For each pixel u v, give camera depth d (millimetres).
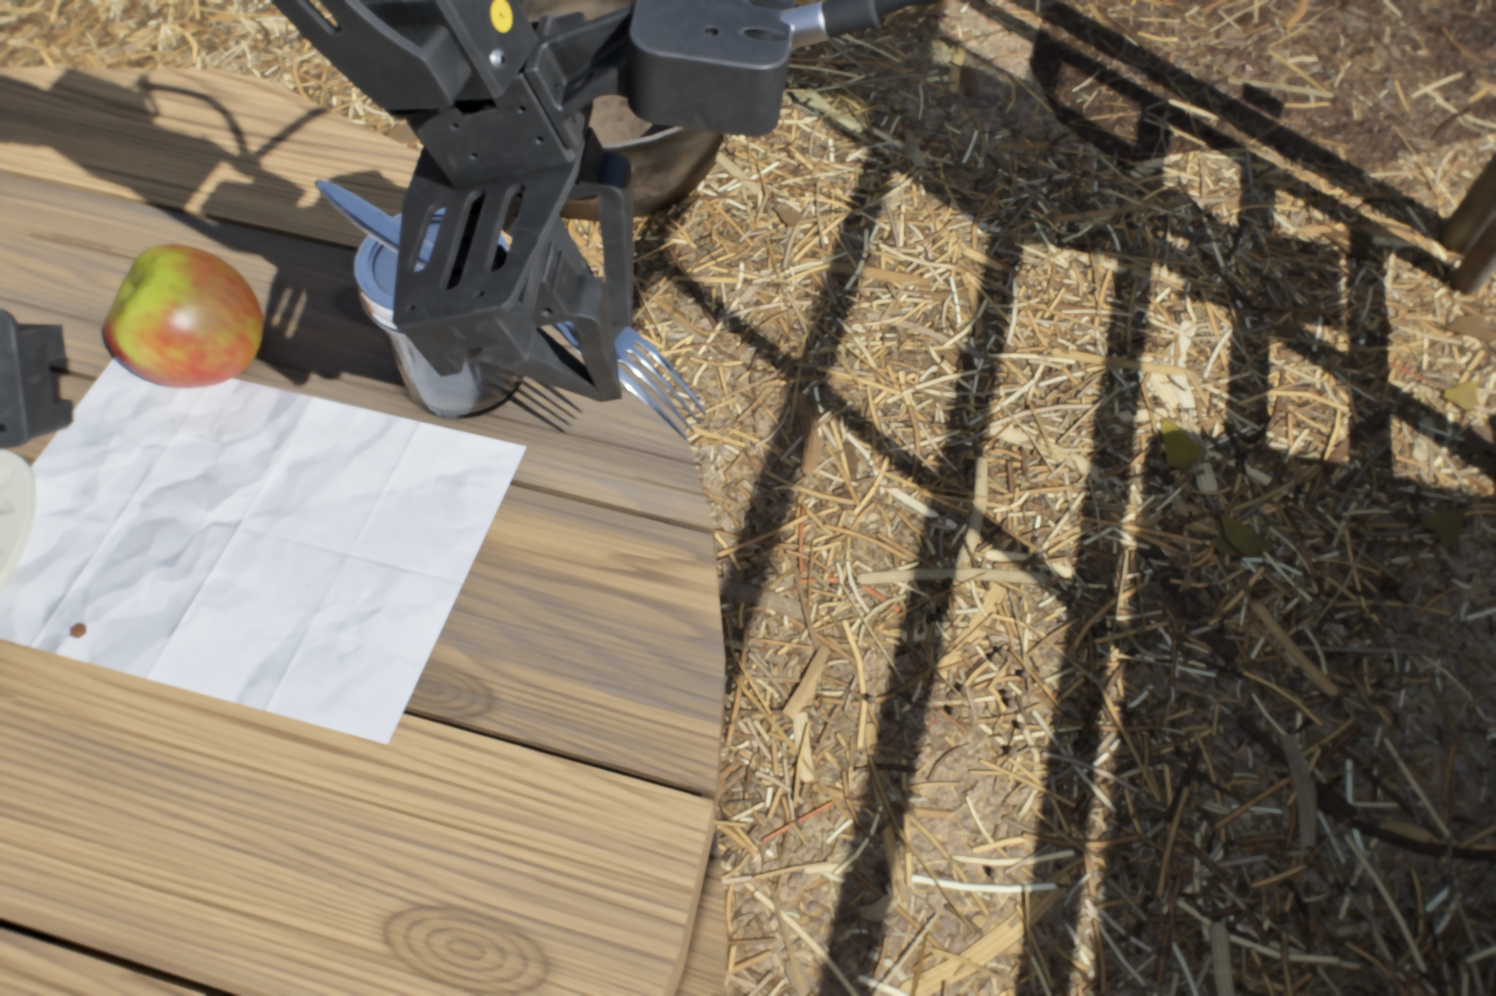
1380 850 1099
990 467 1342
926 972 1031
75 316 631
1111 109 1706
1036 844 1097
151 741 496
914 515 1303
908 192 1601
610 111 1680
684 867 469
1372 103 1723
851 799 1119
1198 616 1237
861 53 1775
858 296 1490
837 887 1072
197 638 523
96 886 462
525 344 356
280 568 544
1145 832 1105
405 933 453
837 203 1587
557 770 491
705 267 1515
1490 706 1183
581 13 417
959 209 1584
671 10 330
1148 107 1710
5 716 501
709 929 1011
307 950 449
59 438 584
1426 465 1353
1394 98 1731
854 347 1442
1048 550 1280
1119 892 1073
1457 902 1073
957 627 1225
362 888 463
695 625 531
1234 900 1071
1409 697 1188
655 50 319
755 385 1405
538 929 455
